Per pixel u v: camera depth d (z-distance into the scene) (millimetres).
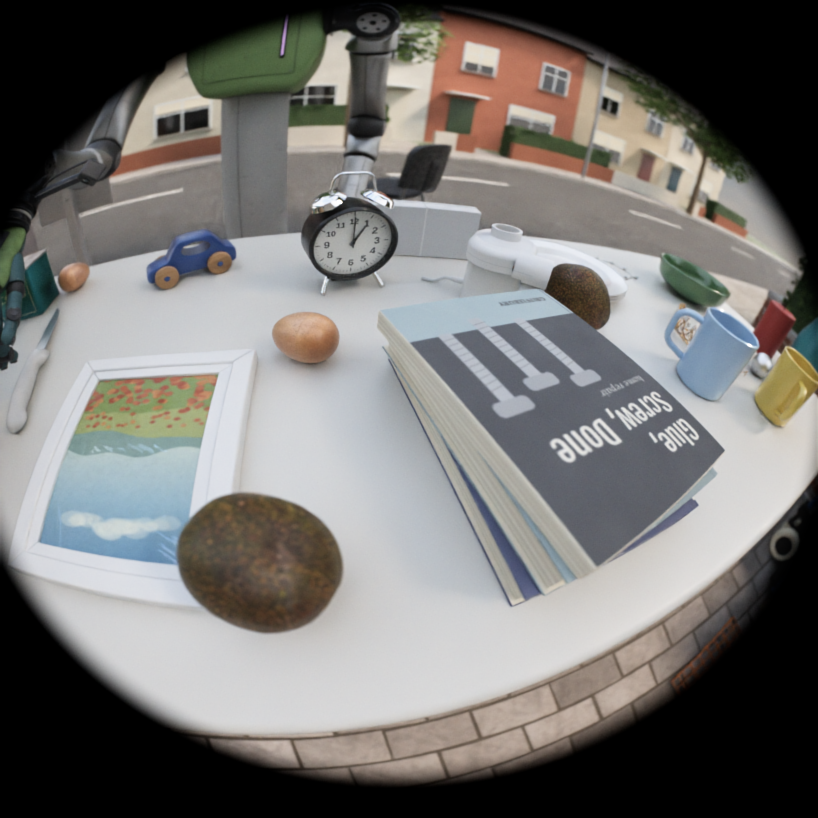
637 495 171
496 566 207
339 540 216
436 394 233
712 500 247
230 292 416
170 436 245
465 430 214
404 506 238
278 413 286
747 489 255
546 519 166
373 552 212
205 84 436
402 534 223
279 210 766
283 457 257
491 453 196
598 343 274
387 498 241
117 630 142
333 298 417
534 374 236
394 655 164
